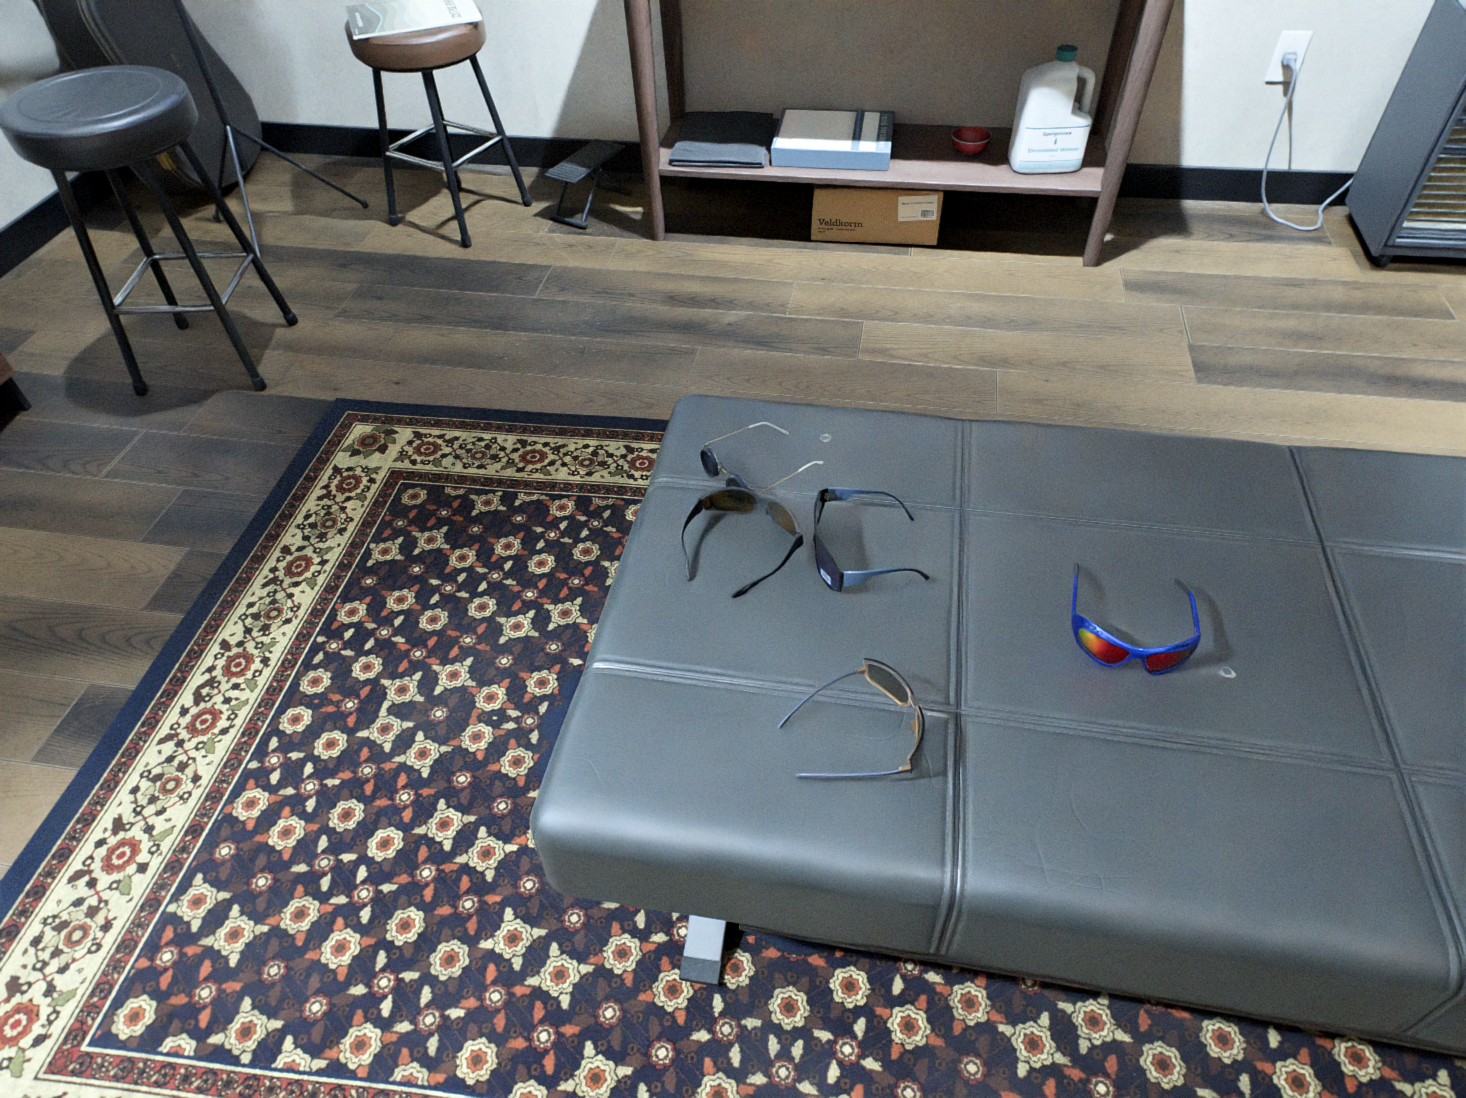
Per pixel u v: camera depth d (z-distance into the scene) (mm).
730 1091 1215
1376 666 1091
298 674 1683
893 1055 1237
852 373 2242
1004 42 2556
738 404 1445
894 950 1166
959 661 1111
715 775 1014
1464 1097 1193
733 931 1350
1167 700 1065
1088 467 1326
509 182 2956
